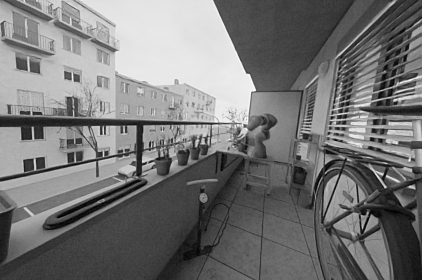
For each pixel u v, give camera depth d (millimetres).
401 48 1015
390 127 876
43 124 464
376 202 459
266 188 2059
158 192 827
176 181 989
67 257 455
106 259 577
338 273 1019
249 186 2303
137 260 733
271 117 1800
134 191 684
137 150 828
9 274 350
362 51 1444
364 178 535
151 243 818
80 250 487
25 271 374
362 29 1237
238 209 1677
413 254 355
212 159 1627
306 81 3107
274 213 1654
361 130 2931
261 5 1581
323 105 1956
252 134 3755
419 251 352
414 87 2587
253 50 2576
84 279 509
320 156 1856
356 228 1034
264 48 2480
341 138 1445
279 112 3574
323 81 2063
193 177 1227
